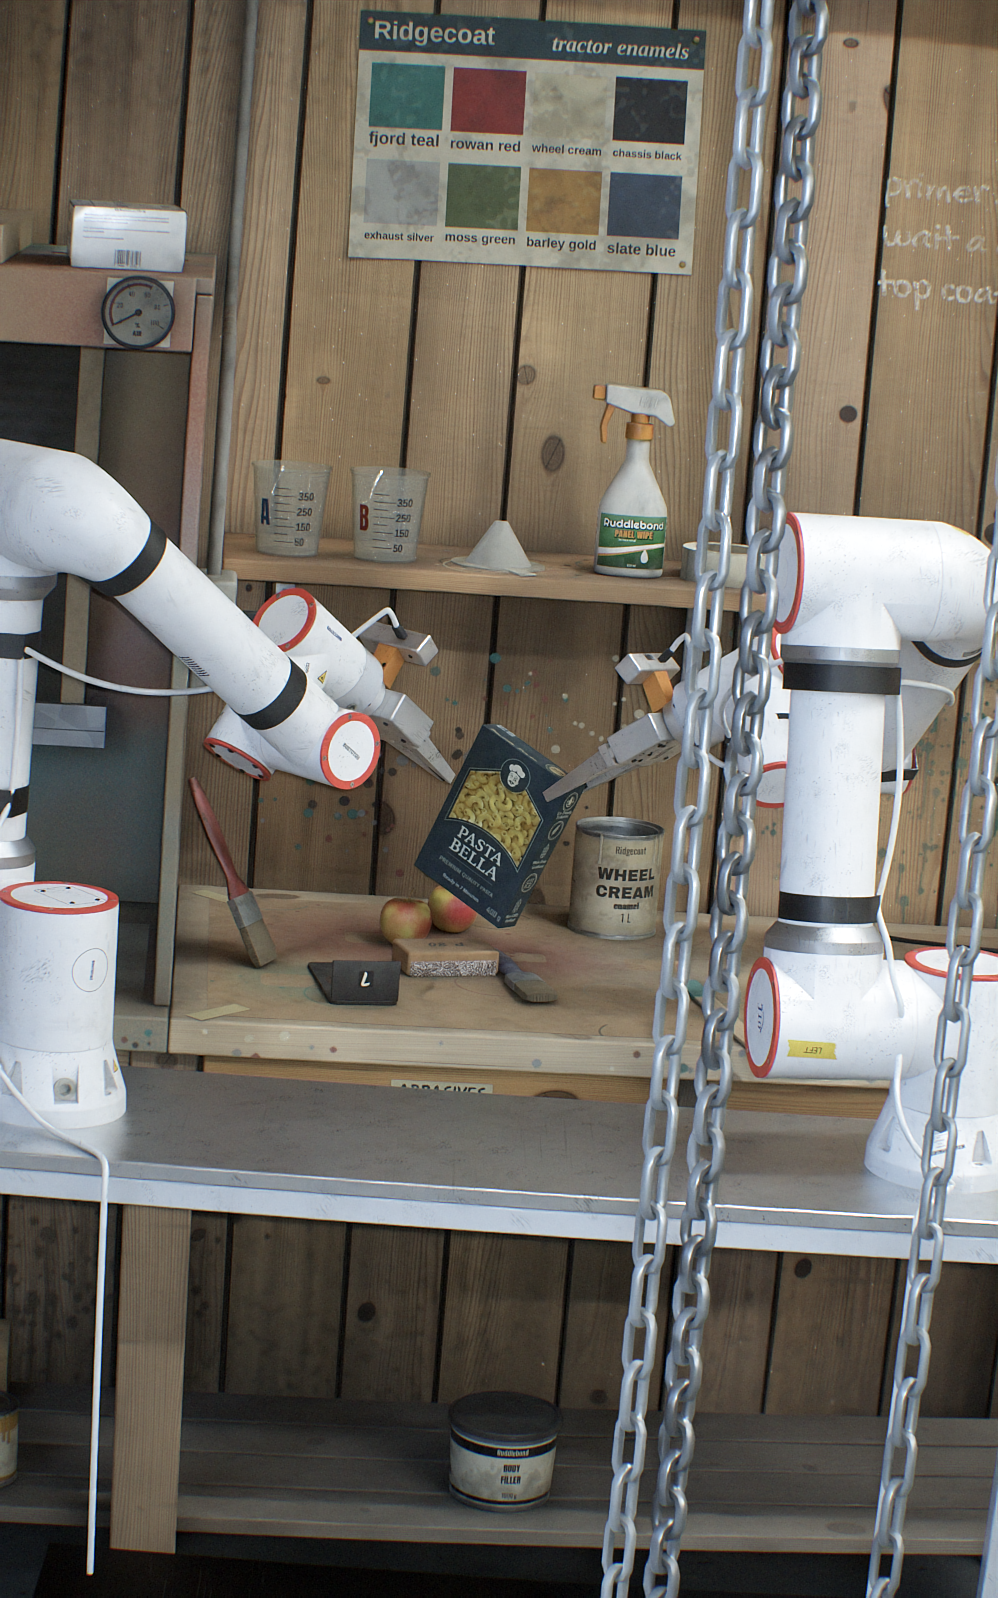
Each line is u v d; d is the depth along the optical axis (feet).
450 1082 11.221
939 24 12.502
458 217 12.499
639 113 12.466
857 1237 9.703
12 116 12.281
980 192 12.660
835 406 12.795
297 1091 10.483
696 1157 4.707
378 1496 12.157
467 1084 11.227
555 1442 12.179
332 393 12.613
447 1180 9.712
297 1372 13.473
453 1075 11.218
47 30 12.219
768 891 13.199
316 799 12.954
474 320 12.602
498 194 12.491
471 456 12.716
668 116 12.480
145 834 12.490
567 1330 13.536
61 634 12.165
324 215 12.461
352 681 10.982
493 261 12.549
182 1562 10.715
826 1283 13.594
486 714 12.952
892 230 12.664
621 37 12.400
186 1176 9.647
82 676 10.182
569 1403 13.609
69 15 12.294
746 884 4.627
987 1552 10.910
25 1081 9.885
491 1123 10.309
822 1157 10.211
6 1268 13.274
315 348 12.570
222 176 12.398
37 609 10.100
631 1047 11.154
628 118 12.466
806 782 9.835
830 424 12.809
